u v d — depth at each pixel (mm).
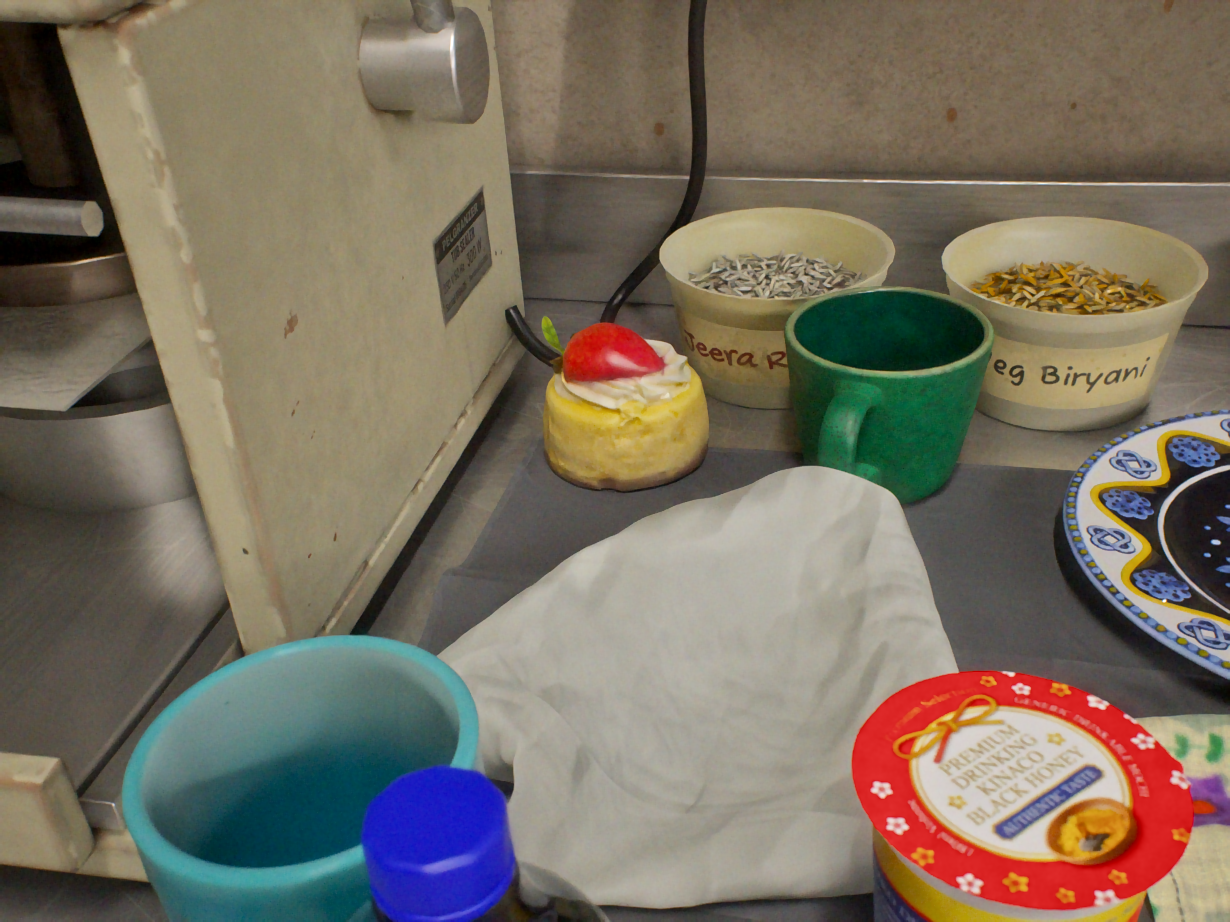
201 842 323
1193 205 666
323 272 447
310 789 349
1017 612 504
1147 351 592
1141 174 677
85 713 419
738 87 695
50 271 463
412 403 535
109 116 345
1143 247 648
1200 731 423
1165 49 643
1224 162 666
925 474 553
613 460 582
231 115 383
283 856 353
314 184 436
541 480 603
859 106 687
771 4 668
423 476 558
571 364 578
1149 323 578
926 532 552
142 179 353
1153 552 508
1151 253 644
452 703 313
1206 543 522
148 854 277
